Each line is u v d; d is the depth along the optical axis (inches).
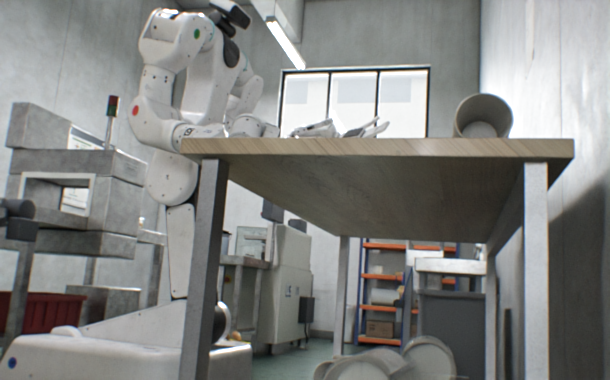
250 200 294.70
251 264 174.60
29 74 213.99
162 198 65.10
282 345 224.59
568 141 31.71
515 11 89.25
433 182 40.93
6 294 89.97
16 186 106.35
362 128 74.41
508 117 35.63
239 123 53.17
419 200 48.85
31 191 108.27
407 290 129.95
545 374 30.49
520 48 80.13
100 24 255.11
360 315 268.17
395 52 291.04
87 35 246.47
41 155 106.35
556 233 47.00
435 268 113.80
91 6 248.69
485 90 202.40
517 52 84.49
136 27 283.19
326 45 301.91
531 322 31.19
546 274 31.50
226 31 72.69
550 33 52.52
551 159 32.18
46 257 224.88
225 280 196.04
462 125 38.71
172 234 66.11
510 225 45.63
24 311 84.73
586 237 35.82
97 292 110.15
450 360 59.61
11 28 205.00
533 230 32.14
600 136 32.73
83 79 244.50
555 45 49.51
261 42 312.45
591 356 33.84
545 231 31.97
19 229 80.28
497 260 119.49
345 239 82.76
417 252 136.53
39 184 110.28
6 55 203.02
